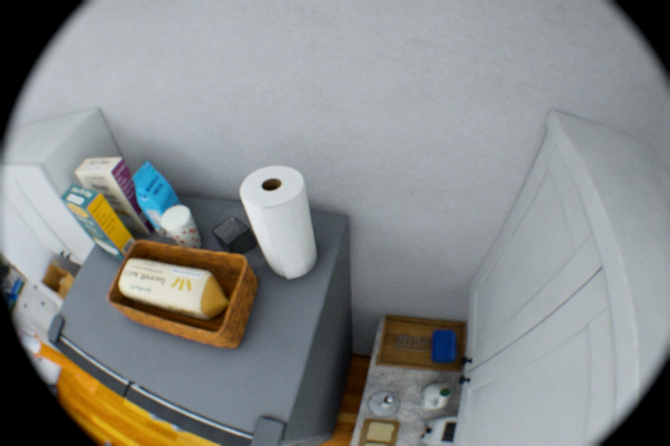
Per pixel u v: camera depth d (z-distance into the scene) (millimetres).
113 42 586
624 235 328
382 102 673
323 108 713
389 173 835
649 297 255
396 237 1042
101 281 761
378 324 1537
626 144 501
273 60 627
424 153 761
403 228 999
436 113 666
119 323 672
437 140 723
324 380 954
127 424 1623
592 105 528
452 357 1371
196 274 662
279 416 547
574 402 311
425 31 518
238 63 641
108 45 593
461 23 485
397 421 1158
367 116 710
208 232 900
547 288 534
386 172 834
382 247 1099
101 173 682
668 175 434
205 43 600
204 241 876
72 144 706
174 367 607
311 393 749
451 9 466
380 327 1523
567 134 501
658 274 275
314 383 774
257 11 529
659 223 339
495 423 552
